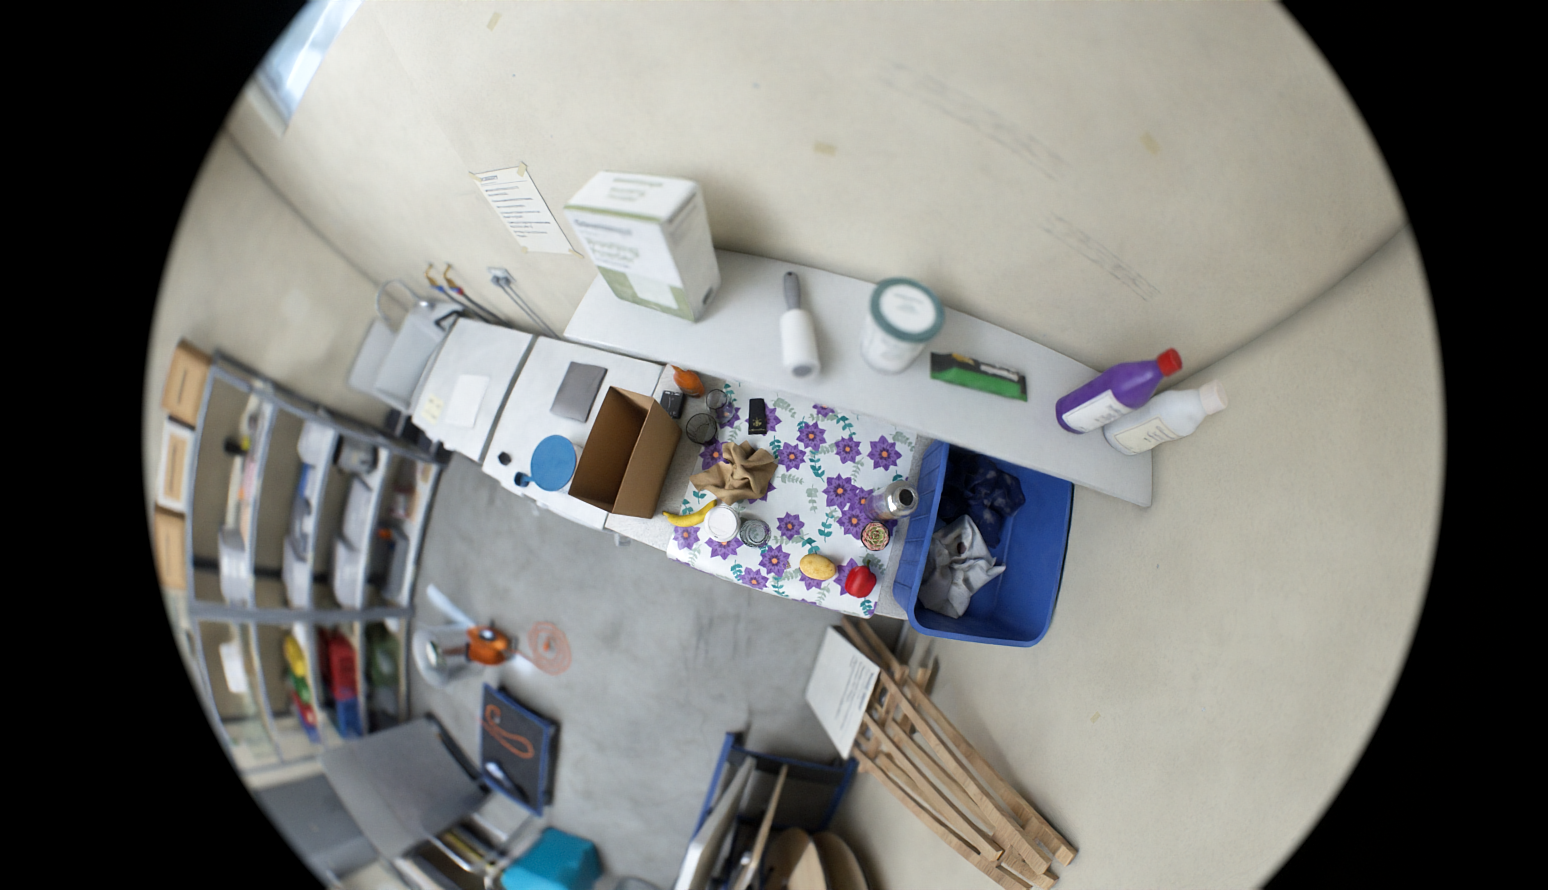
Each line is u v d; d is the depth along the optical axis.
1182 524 0.429
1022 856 0.288
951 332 0.612
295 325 0.643
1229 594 0.269
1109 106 0.185
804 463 1.031
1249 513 0.273
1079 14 0.108
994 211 0.401
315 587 0.846
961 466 0.998
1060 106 0.220
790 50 0.263
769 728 1.542
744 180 0.480
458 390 1.121
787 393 0.583
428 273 0.982
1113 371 0.422
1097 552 0.660
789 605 1.742
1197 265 0.279
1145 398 0.391
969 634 0.694
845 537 0.976
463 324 1.217
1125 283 0.392
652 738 1.488
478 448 1.062
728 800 0.945
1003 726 0.699
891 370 0.564
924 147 0.350
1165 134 0.167
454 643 1.337
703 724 1.535
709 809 1.232
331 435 0.891
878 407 0.568
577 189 0.537
